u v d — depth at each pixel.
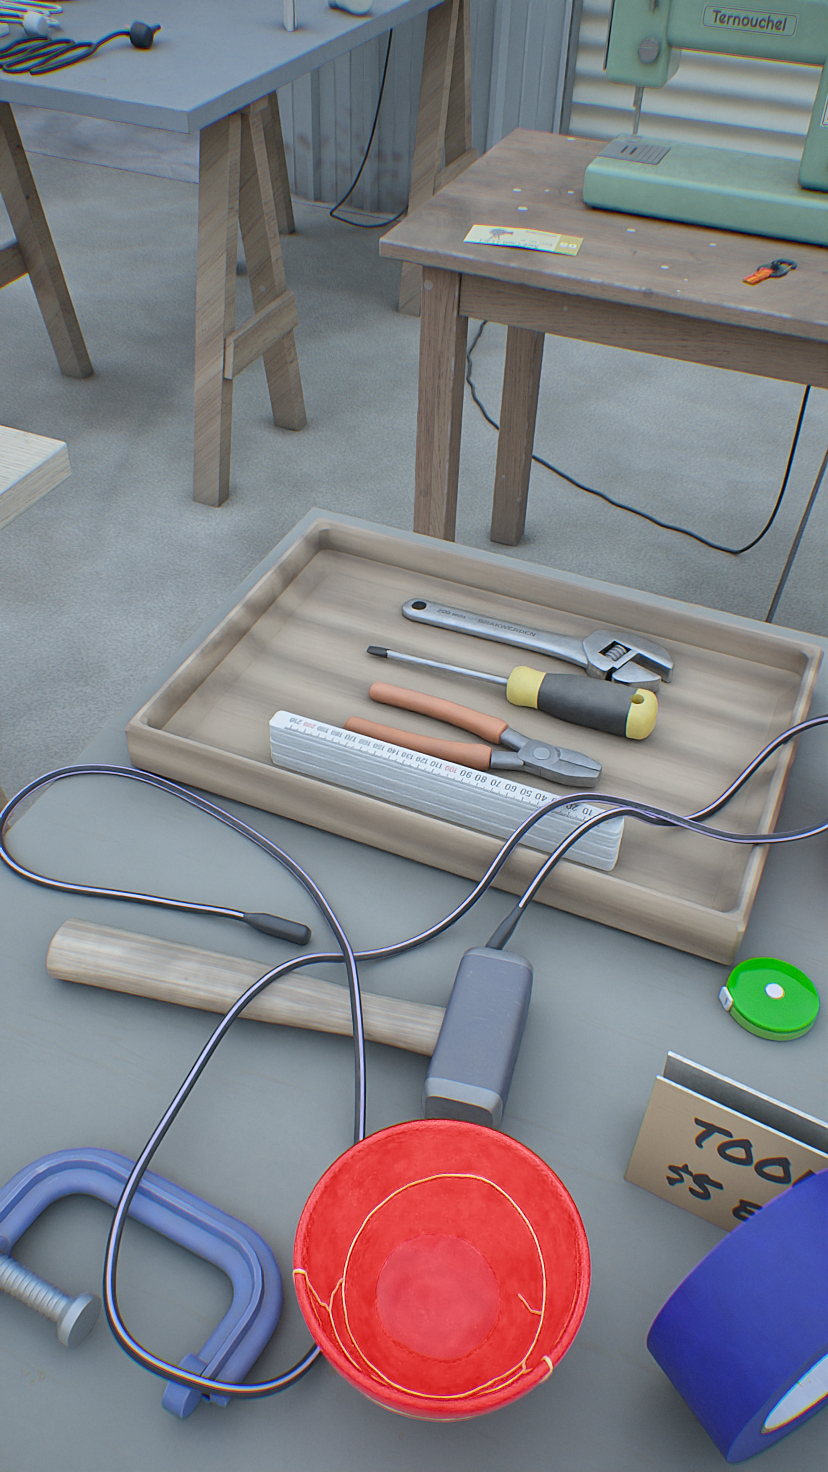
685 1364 0.478
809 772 0.831
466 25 2.959
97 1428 0.518
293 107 3.681
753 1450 0.499
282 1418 0.522
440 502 1.916
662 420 2.818
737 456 2.703
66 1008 0.672
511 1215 0.547
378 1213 0.552
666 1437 0.522
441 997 0.684
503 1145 0.540
